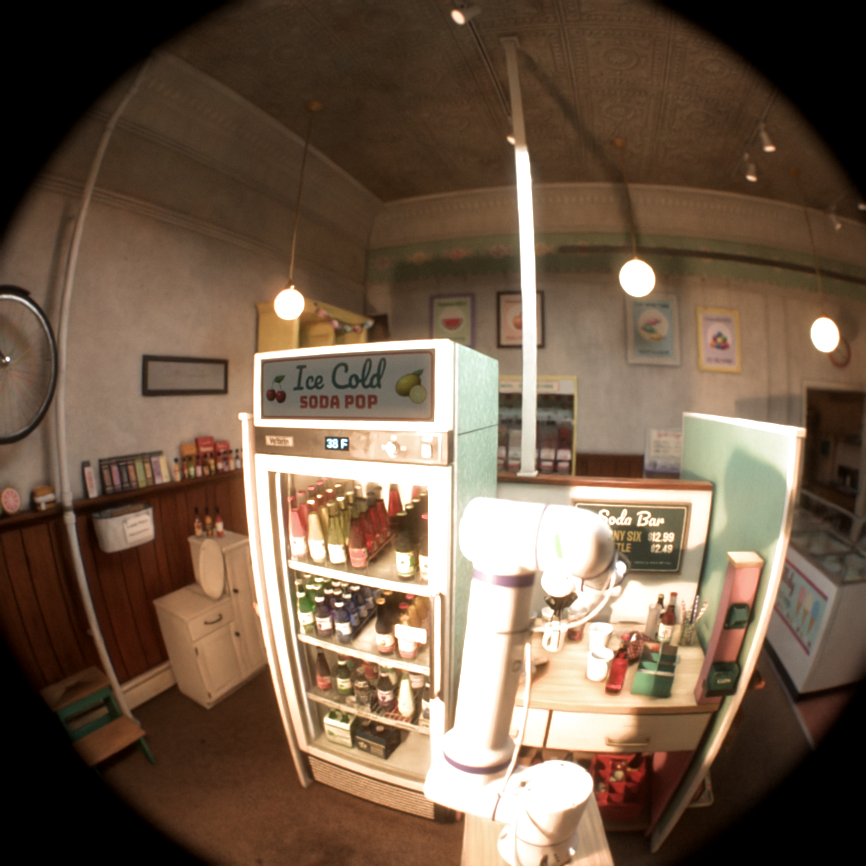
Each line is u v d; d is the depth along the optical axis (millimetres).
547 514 735
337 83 2015
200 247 2396
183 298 2336
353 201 3861
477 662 739
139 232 1889
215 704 2051
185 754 1537
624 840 1115
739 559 985
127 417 2008
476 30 1535
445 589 1200
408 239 4387
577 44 1566
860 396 3624
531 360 1766
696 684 1088
